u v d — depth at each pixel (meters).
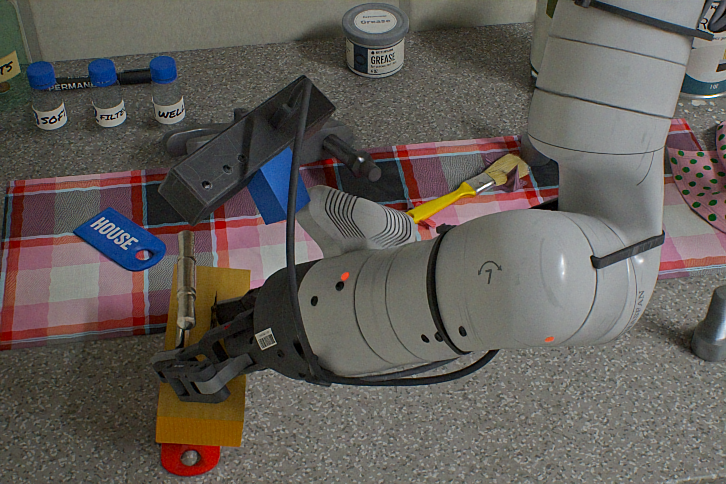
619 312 0.585
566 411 0.903
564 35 0.560
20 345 0.952
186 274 0.758
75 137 1.153
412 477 0.858
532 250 0.553
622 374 0.930
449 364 0.938
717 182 1.098
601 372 0.932
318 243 0.715
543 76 0.573
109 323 0.970
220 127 1.107
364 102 1.195
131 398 0.913
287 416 0.900
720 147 1.121
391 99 1.199
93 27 1.246
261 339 0.722
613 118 0.550
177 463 0.864
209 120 1.173
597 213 0.605
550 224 0.562
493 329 0.570
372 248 0.722
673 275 1.010
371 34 1.195
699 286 1.002
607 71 0.547
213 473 0.861
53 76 1.107
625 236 0.593
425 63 1.245
